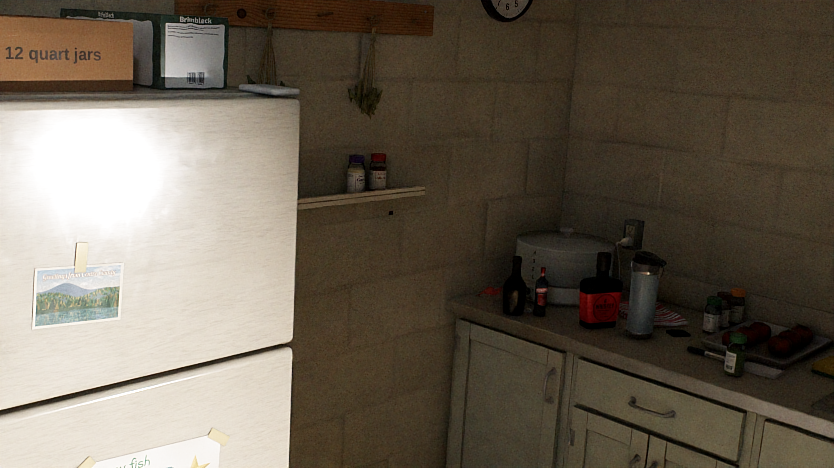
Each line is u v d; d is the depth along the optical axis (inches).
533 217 136.12
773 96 116.67
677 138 126.31
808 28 112.81
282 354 68.31
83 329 56.75
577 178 138.09
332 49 104.28
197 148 60.05
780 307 118.26
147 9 87.81
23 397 54.83
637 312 112.02
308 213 106.22
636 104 130.05
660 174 128.66
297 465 112.21
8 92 55.09
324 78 104.40
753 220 120.22
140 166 57.44
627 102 130.99
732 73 120.02
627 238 130.61
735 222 122.00
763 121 117.89
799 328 113.73
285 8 98.05
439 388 128.27
